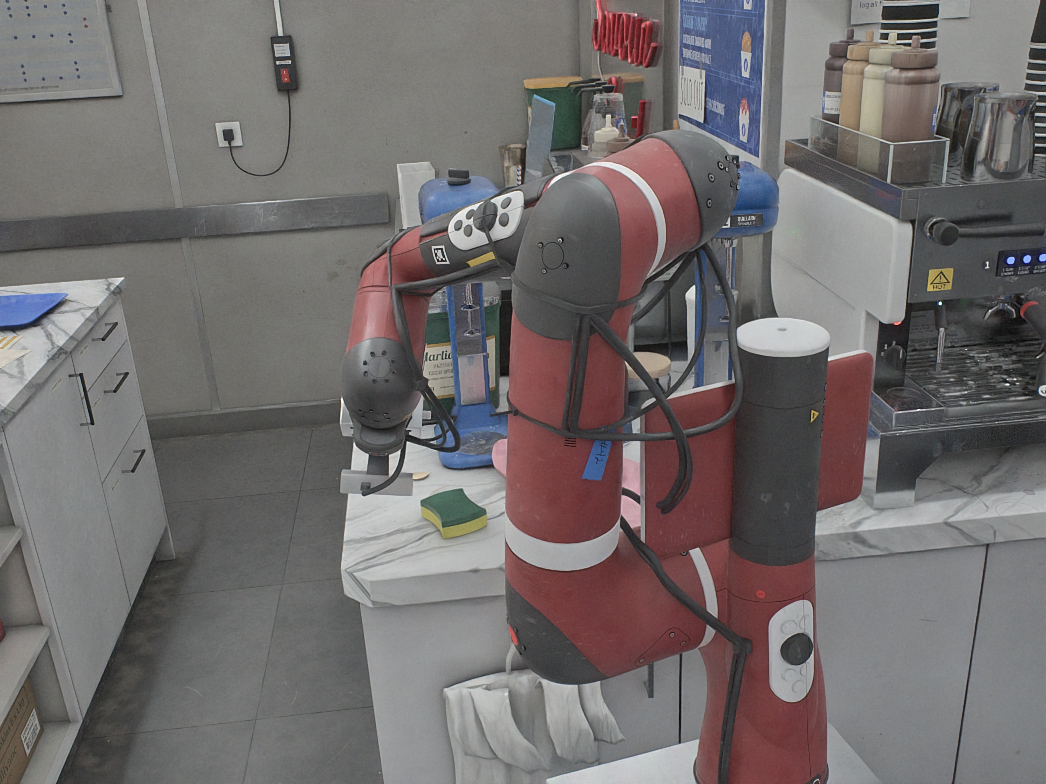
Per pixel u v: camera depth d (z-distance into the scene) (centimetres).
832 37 173.4
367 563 138.9
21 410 212.5
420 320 115.4
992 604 150.2
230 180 370.8
